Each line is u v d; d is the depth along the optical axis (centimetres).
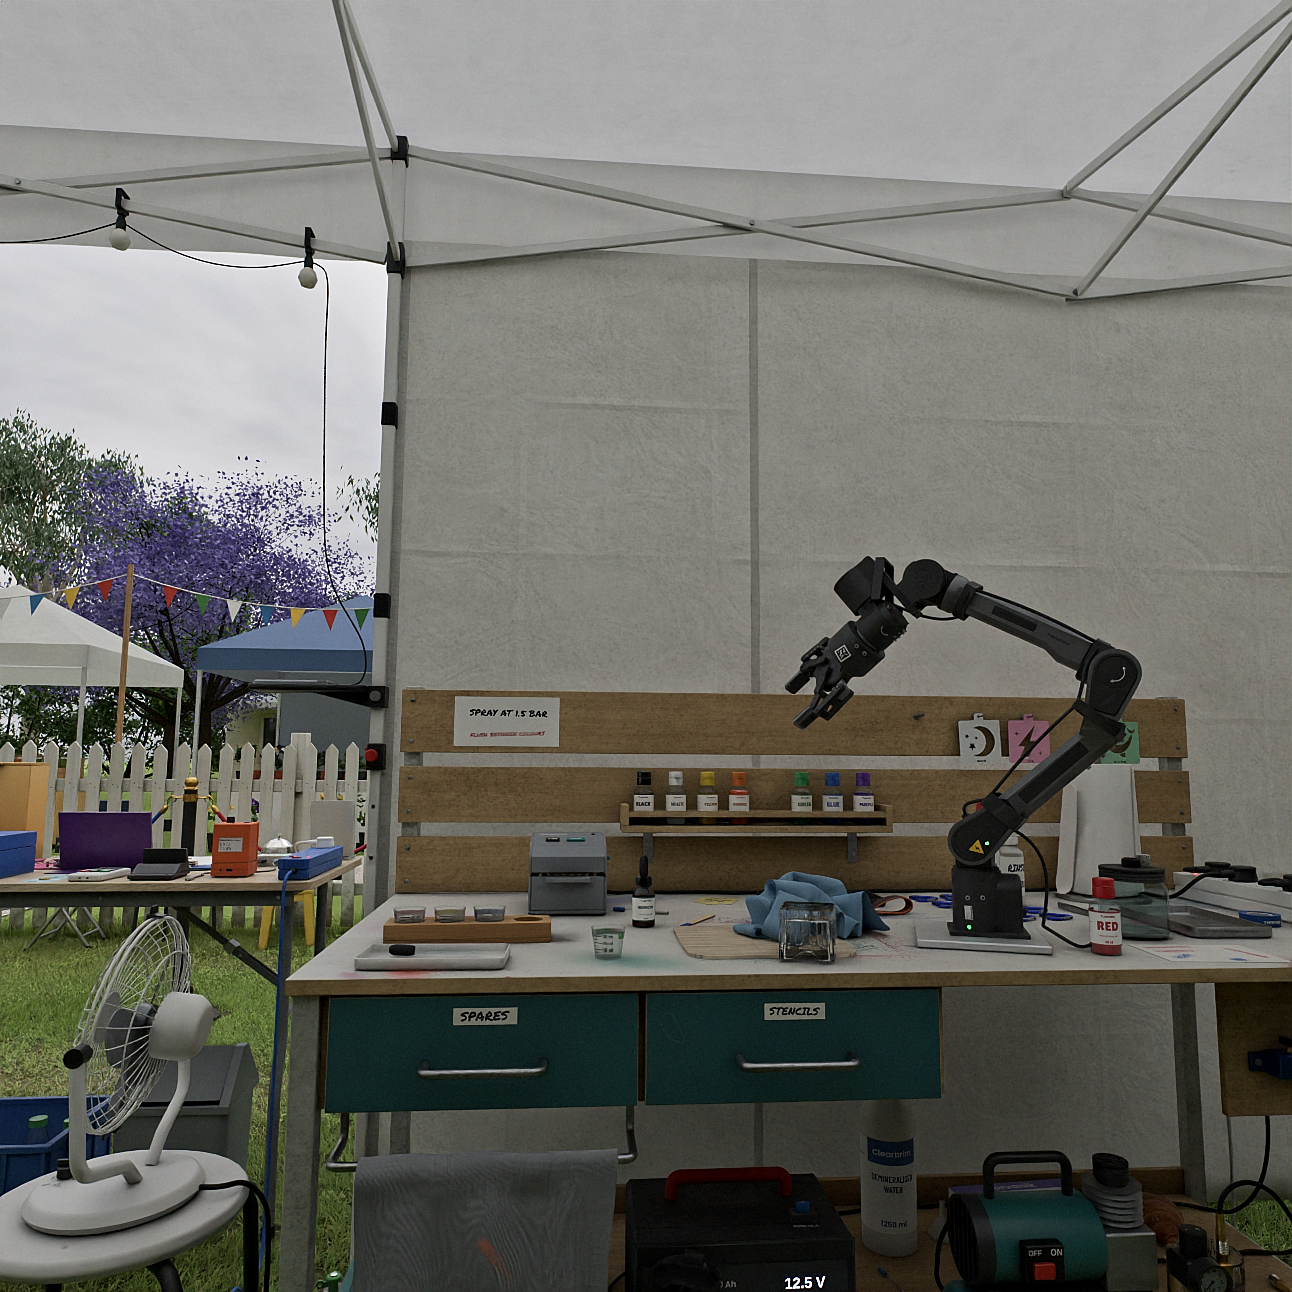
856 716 175.9
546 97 194.2
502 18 178.8
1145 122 182.4
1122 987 196.1
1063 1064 193.1
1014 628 126.2
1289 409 214.4
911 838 174.2
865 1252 152.6
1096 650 120.3
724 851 170.9
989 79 194.1
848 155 208.8
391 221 186.0
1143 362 212.6
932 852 174.2
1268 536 210.4
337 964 108.7
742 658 197.0
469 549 194.7
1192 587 207.5
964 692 200.3
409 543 193.7
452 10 177.1
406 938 120.0
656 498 199.3
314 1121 101.1
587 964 109.6
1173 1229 155.7
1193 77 168.3
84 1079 104.2
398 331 195.8
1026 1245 113.3
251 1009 365.8
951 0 179.9
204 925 215.5
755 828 164.1
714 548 199.2
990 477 206.3
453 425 197.3
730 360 204.2
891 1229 151.5
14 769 230.8
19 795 230.2
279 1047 199.5
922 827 196.3
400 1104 101.1
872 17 181.9
